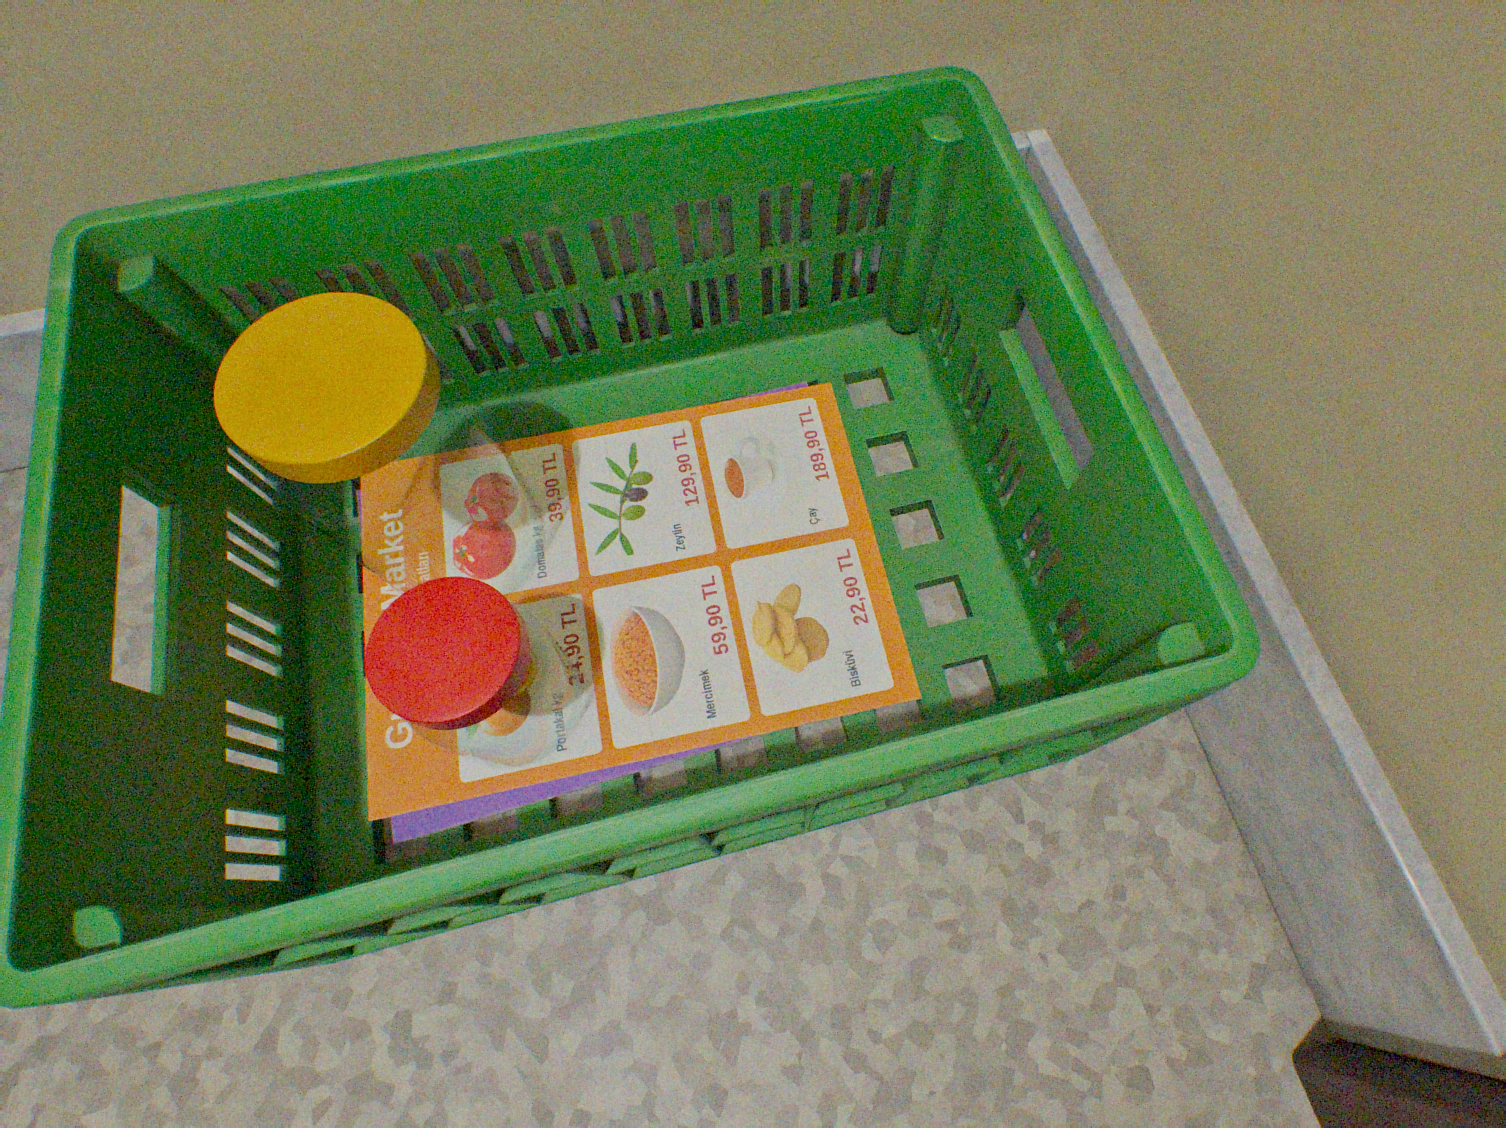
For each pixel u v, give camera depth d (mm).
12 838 233
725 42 359
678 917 384
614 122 347
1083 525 346
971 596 436
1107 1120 355
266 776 358
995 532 447
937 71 362
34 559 266
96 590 285
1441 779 290
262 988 370
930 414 479
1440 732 286
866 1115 355
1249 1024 371
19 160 328
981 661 434
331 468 291
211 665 338
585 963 376
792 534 443
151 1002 367
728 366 490
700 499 451
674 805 239
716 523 445
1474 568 259
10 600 439
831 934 382
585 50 346
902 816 403
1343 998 353
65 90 309
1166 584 294
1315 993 372
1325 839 341
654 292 471
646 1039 364
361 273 373
